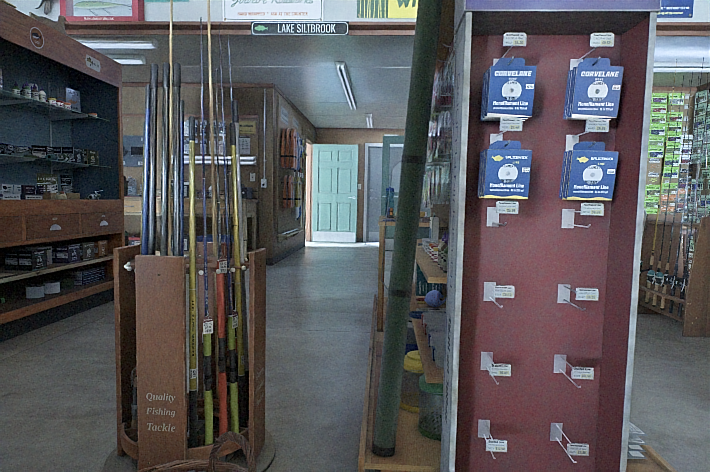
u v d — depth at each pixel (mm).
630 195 1271
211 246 1904
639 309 4154
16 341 3040
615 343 1332
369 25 4221
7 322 3060
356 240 10529
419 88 1435
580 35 1348
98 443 1818
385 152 8600
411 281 1500
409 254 1479
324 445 1838
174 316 1452
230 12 4393
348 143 10377
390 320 1501
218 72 5929
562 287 1404
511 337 1425
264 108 6467
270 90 6467
